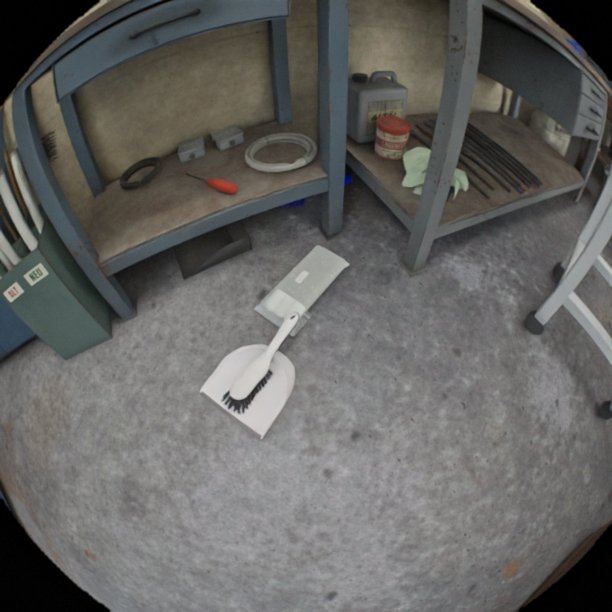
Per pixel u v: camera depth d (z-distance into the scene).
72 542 0.422
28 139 0.306
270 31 0.668
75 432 0.642
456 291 0.866
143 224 0.723
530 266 0.916
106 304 0.835
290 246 0.960
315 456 0.649
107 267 0.676
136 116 0.752
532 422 0.647
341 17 0.426
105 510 0.531
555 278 0.886
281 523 0.564
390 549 0.519
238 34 0.674
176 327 0.822
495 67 0.817
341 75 0.556
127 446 0.642
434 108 1.209
